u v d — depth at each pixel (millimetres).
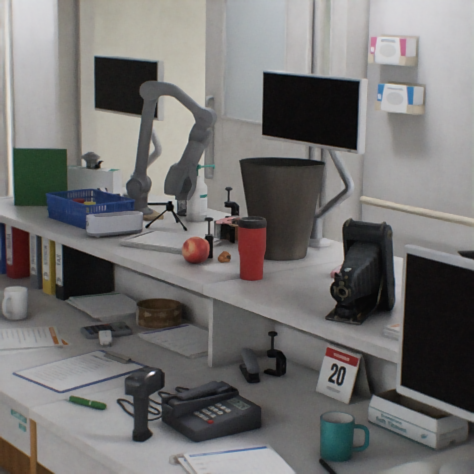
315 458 2630
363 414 2915
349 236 2911
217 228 3773
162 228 3971
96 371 3202
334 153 3662
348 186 3626
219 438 2740
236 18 6132
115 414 2886
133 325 3673
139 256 3535
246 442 2718
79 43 7716
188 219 4106
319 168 3469
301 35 5711
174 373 3210
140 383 2656
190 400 2805
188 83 9198
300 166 3608
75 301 3883
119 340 3510
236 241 3778
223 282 3228
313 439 2743
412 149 5385
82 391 3051
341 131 3522
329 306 2992
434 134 5264
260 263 3251
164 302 3761
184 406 2794
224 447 2685
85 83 7785
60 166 4340
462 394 2281
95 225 3783
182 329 3596
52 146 8189
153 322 3631
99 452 2651
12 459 4397
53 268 4016
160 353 3388
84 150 7874
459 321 2265
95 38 7770
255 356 3202
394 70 5417
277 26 5871
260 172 3450
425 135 5309
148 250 3621
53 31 7980
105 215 3818
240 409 2792
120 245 3688
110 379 3150
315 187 3482
